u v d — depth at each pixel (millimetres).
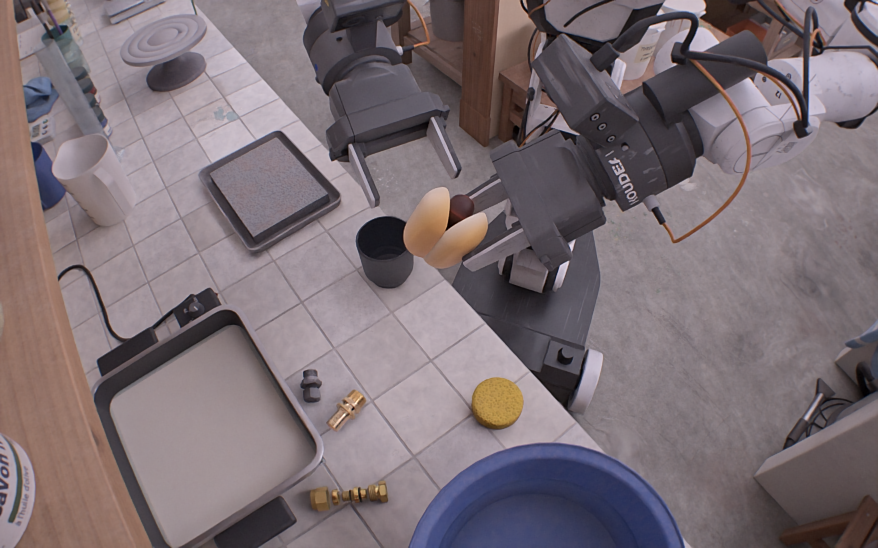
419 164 2194
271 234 859
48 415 258
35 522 222
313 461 577
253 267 827
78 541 219
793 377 1632
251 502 546
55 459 243
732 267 1908
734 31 2604
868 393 1524
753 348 1703
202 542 541
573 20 744
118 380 640
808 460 1189
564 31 785
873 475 1004
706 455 1488
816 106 356
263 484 592
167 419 633
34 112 1076
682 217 2050
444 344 754
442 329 768
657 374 1654
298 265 830
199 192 923
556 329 1561
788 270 1903
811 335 1729
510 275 1520
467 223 422
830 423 1451
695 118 369
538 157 423
